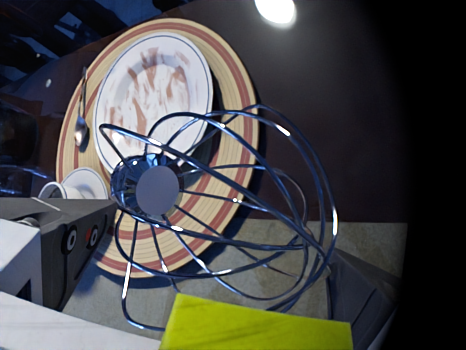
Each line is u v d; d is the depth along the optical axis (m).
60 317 0.051
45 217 0.097
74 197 0.441
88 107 0.517
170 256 0.353
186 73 0.352
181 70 0.362
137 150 0.411
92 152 0.494
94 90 0.511
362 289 0.057
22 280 0.072
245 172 0.290
